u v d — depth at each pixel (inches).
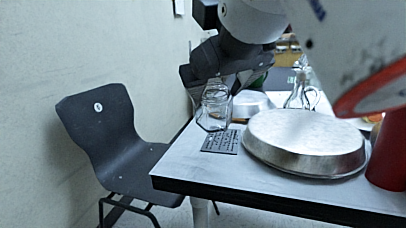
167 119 70.47
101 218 33.36
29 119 27.72
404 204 11.39
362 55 2.90
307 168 13.54
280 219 44.82
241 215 46.42
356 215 11.49
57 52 30.89
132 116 41.93
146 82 55.77
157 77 61.58
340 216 11.83
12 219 26.55
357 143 14.18
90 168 38.67
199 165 16.00
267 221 44.54
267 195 12.82
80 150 36.17
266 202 13.07
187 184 14.59
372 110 4.23
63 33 31.61
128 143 40.64
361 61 2.92
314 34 3.73
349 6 3.02
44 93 29.42
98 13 38.02
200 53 9.84
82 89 35.71
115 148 37.75
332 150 13.57
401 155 11.33
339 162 13.23
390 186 12.18
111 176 33.90
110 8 40.89
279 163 14.44
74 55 33.73
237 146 18.11
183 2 74.41
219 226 44.08
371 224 11.43
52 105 30.69
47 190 30.83
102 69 39.92
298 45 87.99
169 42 67.92
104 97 37.09
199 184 14.23
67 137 33.50
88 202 38.76
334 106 3.70
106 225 43.84
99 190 41.34
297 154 13.65
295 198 12.28
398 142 11.24
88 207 38.84
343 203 11.71
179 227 44.44
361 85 2.96
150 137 59.93
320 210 12.08
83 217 37.84
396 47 2.55
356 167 13.79
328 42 3.42
